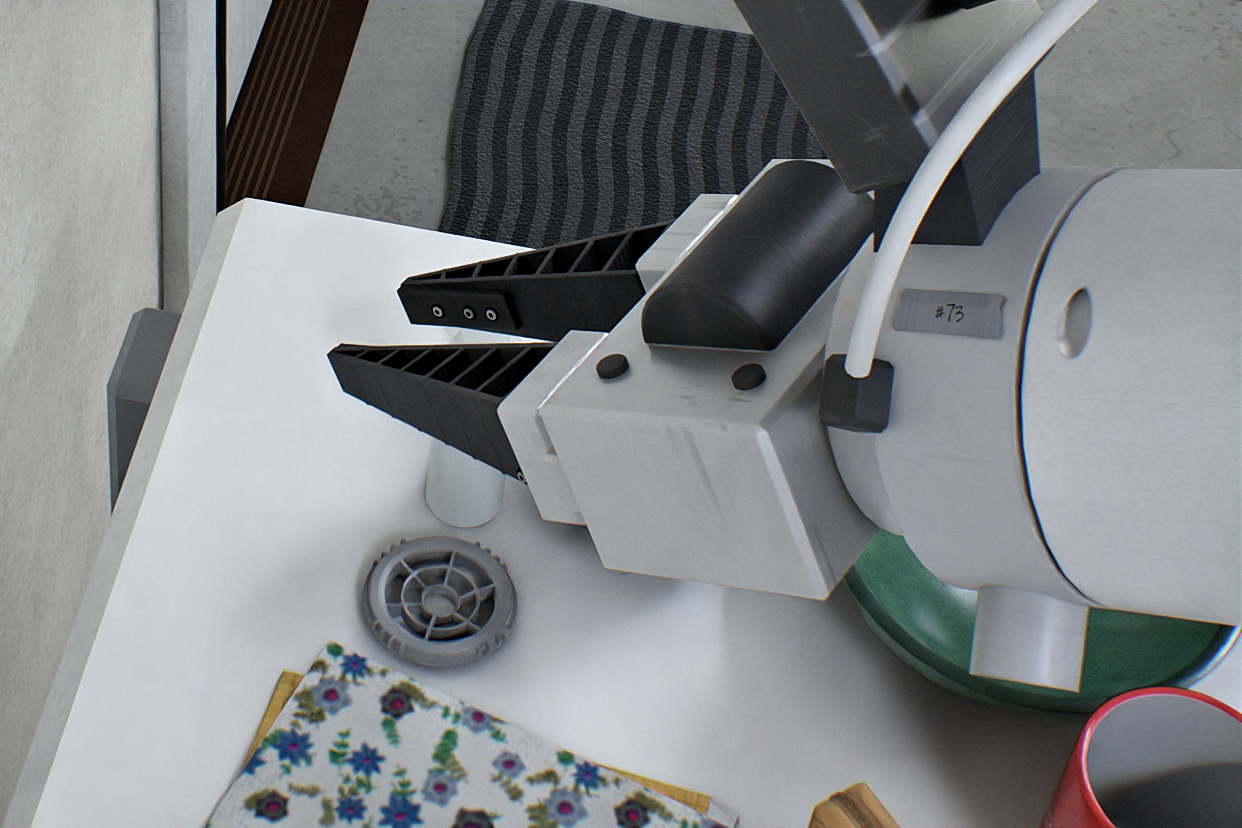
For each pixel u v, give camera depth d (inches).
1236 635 40.33
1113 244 16.09
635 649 41.78
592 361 18.67
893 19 15.96
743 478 17.38
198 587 42.09
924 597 42.36
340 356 21.49
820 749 40.63
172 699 40.49
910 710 41.28
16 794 39.64
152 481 43.62
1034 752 40.86
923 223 16.86
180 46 64.04
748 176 98.60
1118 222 16.24
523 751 40.08
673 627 42.15
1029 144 17.06
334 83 100.99
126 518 43.28
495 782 39.64
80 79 56.39
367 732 40.14
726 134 100.24
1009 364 16.17
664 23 104.50
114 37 59.04
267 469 43.98
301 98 99.97
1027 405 16.07
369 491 43.78
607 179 97.90
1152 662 40.87
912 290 16.81
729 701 41.17
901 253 15.74
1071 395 15.86
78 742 39.81
